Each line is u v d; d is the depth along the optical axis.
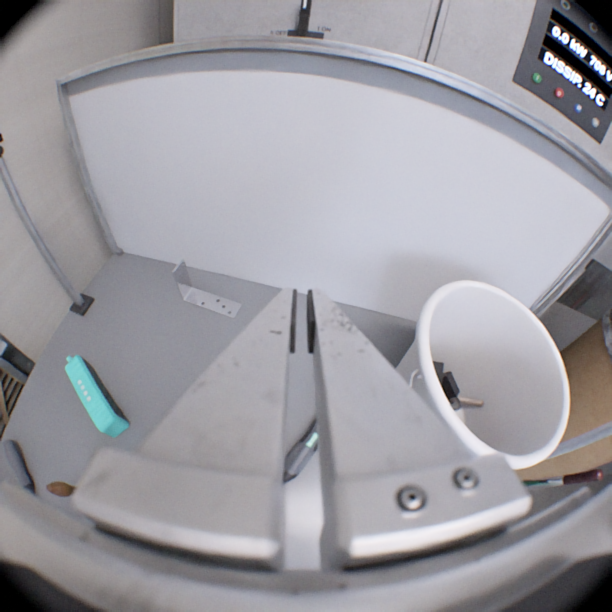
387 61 0.251
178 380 0.512
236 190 0.490
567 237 0.370
